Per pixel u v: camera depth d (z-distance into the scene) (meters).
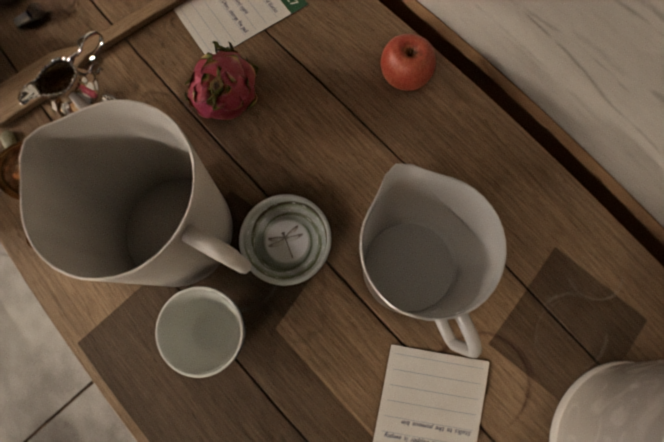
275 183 0.509
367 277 0.345
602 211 0.491
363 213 0.498
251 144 0.522
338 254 0.487
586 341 0.456
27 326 1.312
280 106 0.533
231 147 0.522
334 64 0.546
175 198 0.504
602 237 0.483
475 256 0.417
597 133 0.474
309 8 0.568
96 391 1.260
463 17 0.520
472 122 0.522
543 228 0.488
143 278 0.351
